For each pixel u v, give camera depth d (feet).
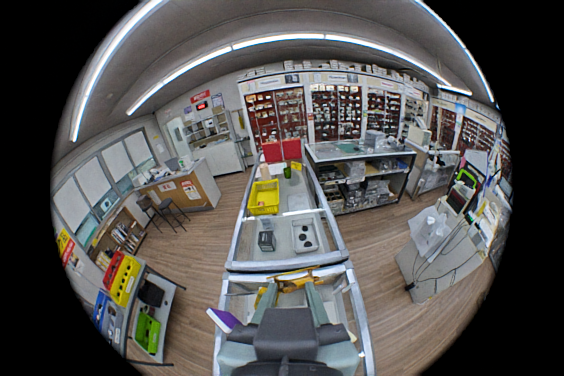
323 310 0.285
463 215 1.075
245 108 7.649
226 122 9.375
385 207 5.534
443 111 5.653
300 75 6.491
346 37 2.980
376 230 4.693
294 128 9.887
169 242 5.673
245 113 7.841
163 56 1.948
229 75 7.217
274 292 0.436
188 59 3.131
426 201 4.888
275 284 0.508
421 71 3.612
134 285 1.535
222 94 8.043
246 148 10.474
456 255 0.931
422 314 1.278
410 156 4.164
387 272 3.162
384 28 1.495
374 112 7.917
